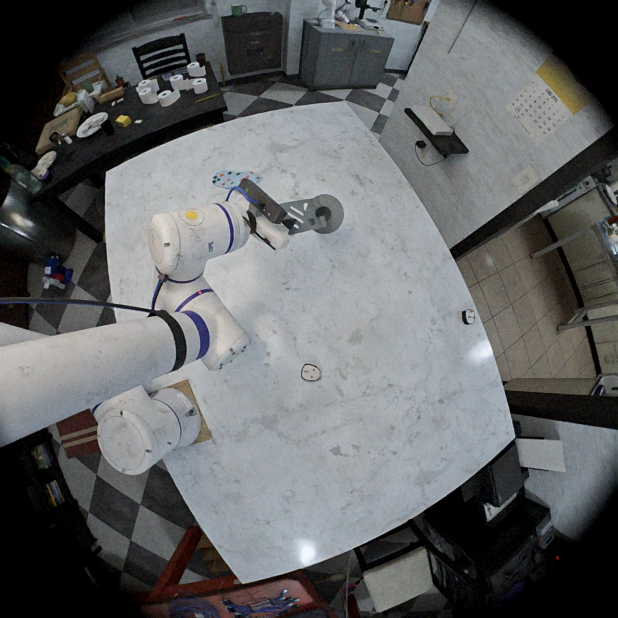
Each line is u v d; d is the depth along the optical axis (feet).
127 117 3.067
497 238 6.486
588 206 5.043
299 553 1.994
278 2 4.210
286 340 2.513
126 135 3.135
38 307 4.465
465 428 2.514
